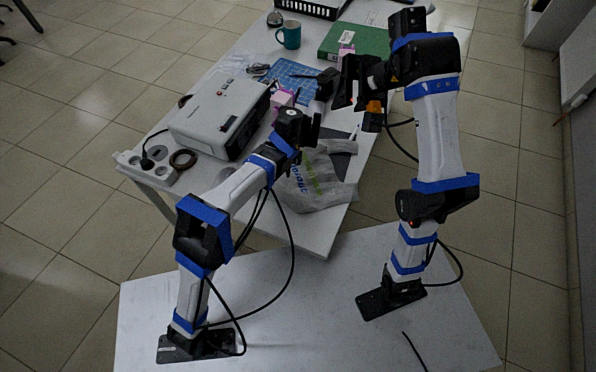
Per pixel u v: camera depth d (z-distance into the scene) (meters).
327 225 0.820
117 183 1.816
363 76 0.585
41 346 1.341
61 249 1.592
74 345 1.342
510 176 1.807
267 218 0.834
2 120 2.122
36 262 1.553
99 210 1.716
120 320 0.785
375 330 0.764
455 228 1.627
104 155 1.937
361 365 0.723
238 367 0.724
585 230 1.484
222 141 0.862
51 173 1.863
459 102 2.163
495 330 1.353
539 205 1.697
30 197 1.769
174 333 0.636
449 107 0.443
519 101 2.161
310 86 1.131
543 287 1.452
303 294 0.814
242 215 0.840
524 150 1.915
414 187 0.484
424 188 0.453
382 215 1.676
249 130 0.920
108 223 1.670
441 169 0.451
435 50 0.433
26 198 1.766
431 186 0.447
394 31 0.506
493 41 2.566
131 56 2.516
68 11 2.930
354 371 0.716
